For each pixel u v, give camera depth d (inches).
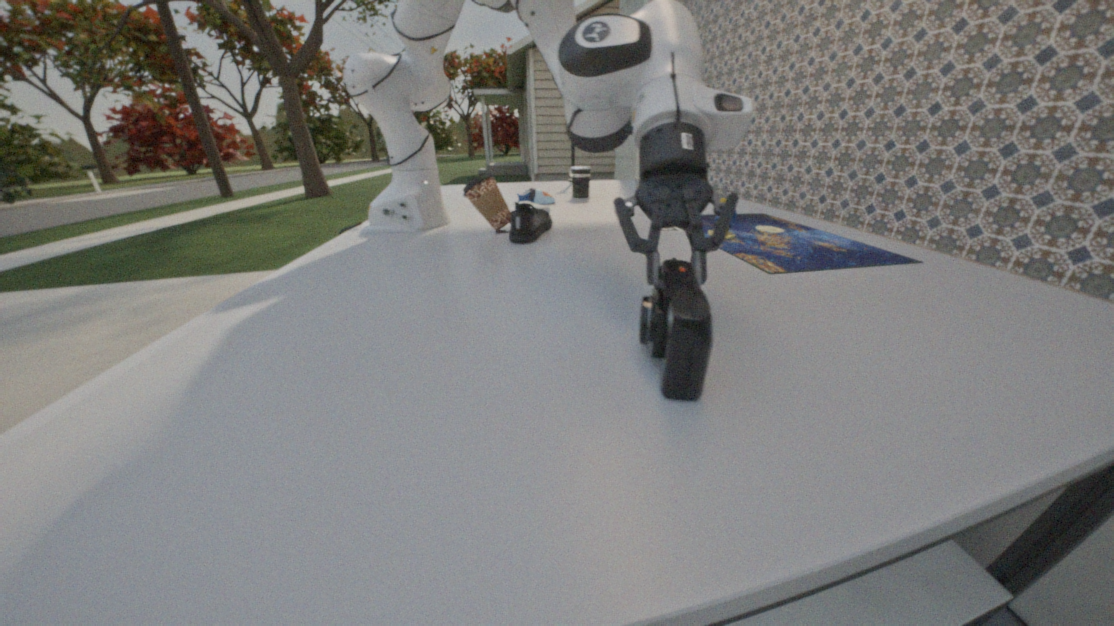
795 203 40.01
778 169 42.13
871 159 30.11
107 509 6.57
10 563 5.36
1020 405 9.47
